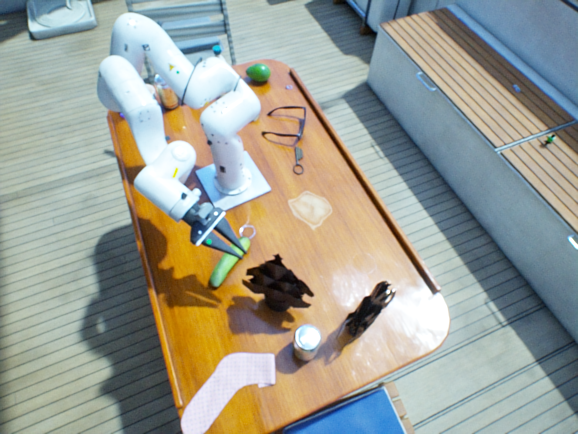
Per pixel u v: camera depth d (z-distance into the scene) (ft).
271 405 2.907
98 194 6.846
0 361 5.316
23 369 5.264
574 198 5.201
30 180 6.987
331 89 8.465
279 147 4.314
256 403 2.913
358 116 8.022
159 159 2.711
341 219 3.812
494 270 6.173
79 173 7.092
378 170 7.248
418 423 4.984
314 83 8.564
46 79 8.477
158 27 3.075
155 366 5.307
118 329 5.571
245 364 3.054
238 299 3.350
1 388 5.135
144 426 4.919
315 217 3.820
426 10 8.604
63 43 9.180
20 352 5.382
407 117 7.567
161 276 3.455
